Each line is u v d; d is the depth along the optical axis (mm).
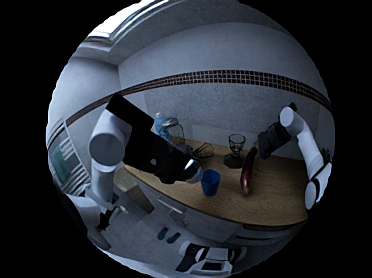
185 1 169
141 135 202
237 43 370
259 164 508
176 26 403
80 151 680
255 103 482
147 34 459
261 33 261
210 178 431
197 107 664
